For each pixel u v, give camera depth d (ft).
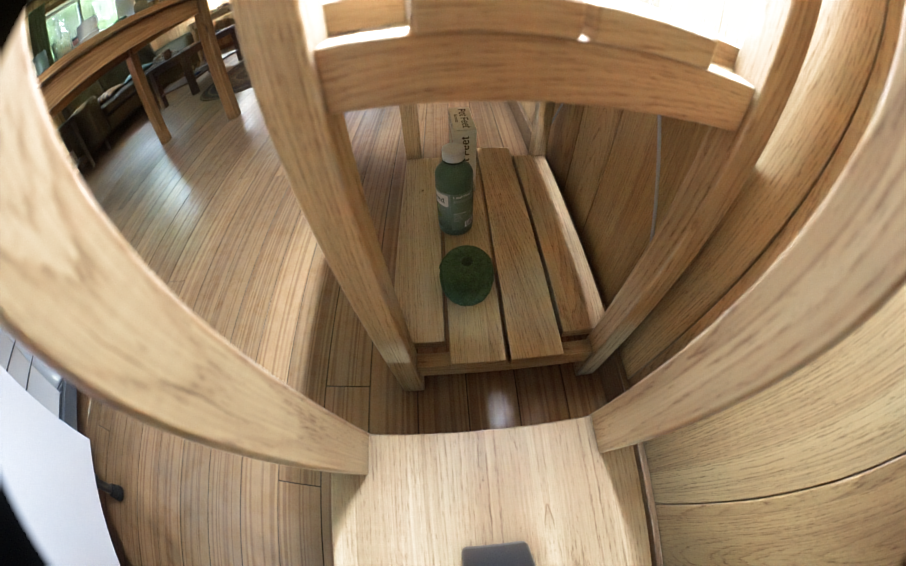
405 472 0.864
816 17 0.225
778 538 0.373
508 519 0.778
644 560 0.645
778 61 0.345
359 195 0.676
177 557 0.758
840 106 0.302
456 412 1.600
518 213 1.946
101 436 1.051
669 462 1.032
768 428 0.569
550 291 1.651
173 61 4.688
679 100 0.476
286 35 0.326
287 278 2.094
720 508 0.668
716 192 0.647
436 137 3.228
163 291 0.233
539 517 0.779
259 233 2.368
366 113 3.652
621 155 1.412
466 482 0.853
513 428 0.963
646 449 1.226
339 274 0.784
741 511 0.569
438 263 1.700
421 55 0.409
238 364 0.362
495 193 2.057
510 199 2.024
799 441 0.443
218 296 1.973
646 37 0.371
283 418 0.457
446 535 0.743
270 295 2.001
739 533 0.535
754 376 0.341
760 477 0.544
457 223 1.733
